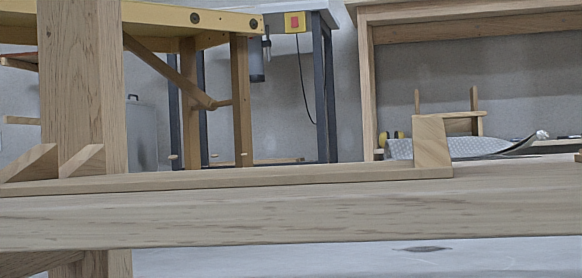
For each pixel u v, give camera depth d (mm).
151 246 296
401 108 3645
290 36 3742
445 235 277
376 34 3631
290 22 3098
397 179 379
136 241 297
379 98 3663
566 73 3518
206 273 1551
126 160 1048
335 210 284
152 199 316
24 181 560
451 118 3244
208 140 3806
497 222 274
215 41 2708
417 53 3636
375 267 1518
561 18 3487
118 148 1021
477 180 340
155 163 3688
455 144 869
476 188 278
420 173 377
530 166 499
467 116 3110
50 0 983
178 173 571
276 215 288
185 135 2797
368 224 282
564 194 270
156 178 443
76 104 975
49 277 978
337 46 3702
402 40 3609
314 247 1889
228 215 291
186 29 2688
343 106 3693
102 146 707
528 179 326
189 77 2788
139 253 1947
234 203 291
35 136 3965
